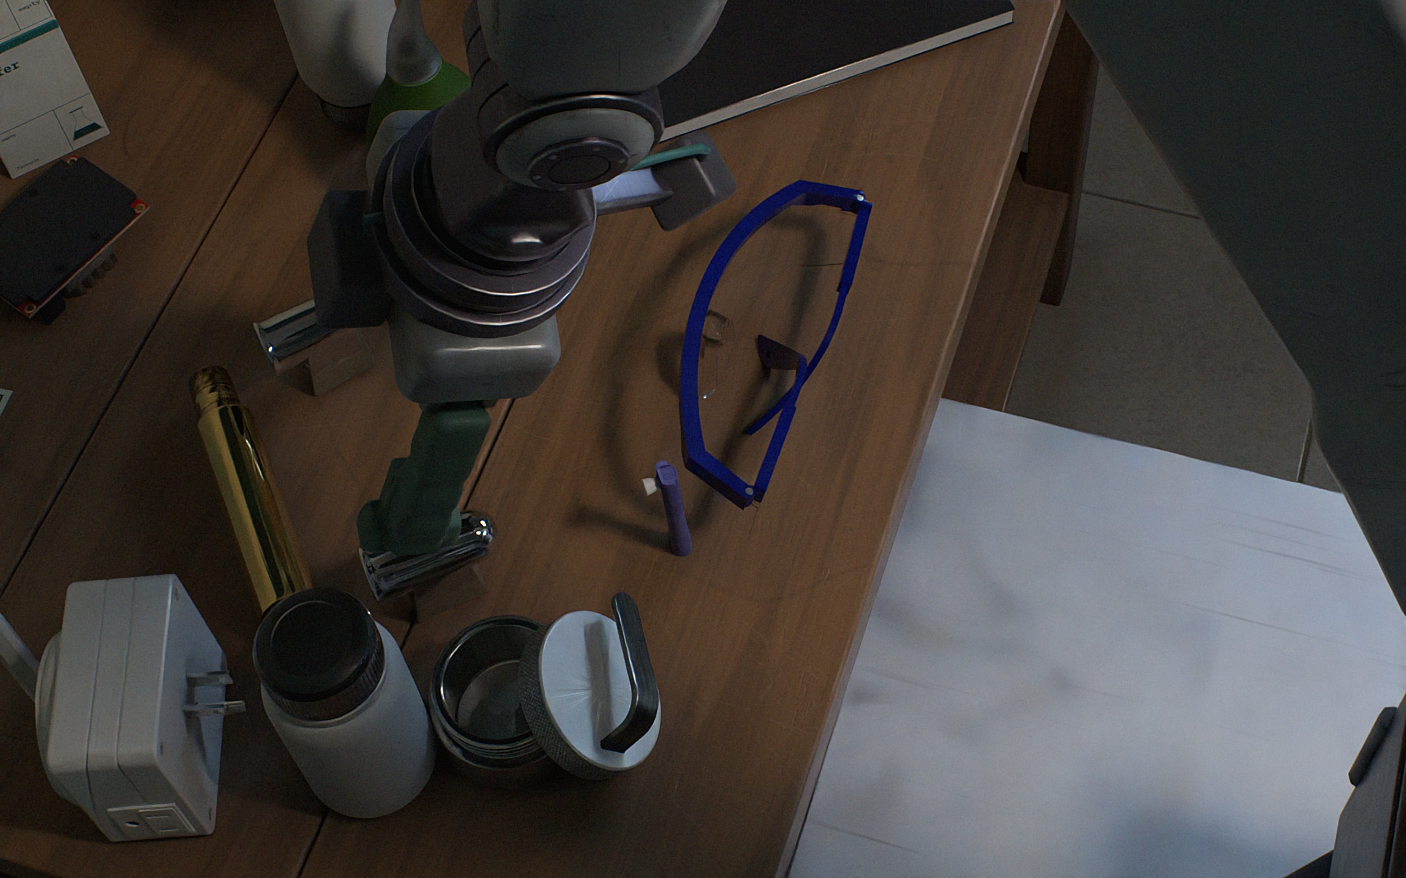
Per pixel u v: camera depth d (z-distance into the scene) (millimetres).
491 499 806
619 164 516
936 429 889
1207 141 355
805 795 739
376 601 747
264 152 914
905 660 830
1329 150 338
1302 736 799
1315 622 826
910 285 848
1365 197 341
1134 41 347
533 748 724
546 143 502
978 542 857
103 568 802
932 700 820
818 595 773
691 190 637
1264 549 845
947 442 885
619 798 734
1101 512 861
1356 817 650
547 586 783
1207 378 1736
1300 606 830
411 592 776
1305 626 825
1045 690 818
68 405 846
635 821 729
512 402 835
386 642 687
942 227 863
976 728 812
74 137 917
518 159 509
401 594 751
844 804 798
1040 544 854
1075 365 1753
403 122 609
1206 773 794
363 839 732
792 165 887
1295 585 835
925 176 879
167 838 738
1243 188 358
